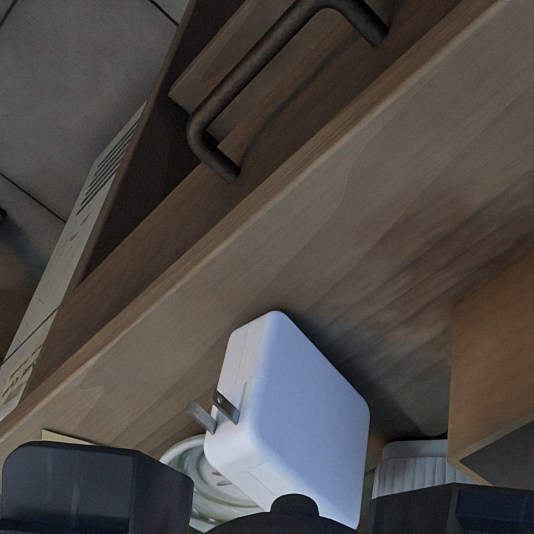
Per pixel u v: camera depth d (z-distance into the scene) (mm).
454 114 307
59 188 1414
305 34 733
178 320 411
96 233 680
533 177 322
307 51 744
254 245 368
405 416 438
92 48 1214
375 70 364
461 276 363
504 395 316
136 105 1272
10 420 517
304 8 370
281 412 365
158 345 427
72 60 1233
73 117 1306
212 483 495
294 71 458
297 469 362
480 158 319
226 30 741
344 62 401
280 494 369
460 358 352
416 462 434
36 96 1288
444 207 338
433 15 344
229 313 402
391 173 330
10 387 971
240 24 735
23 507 195
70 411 481
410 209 341
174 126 791
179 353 429
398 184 333
